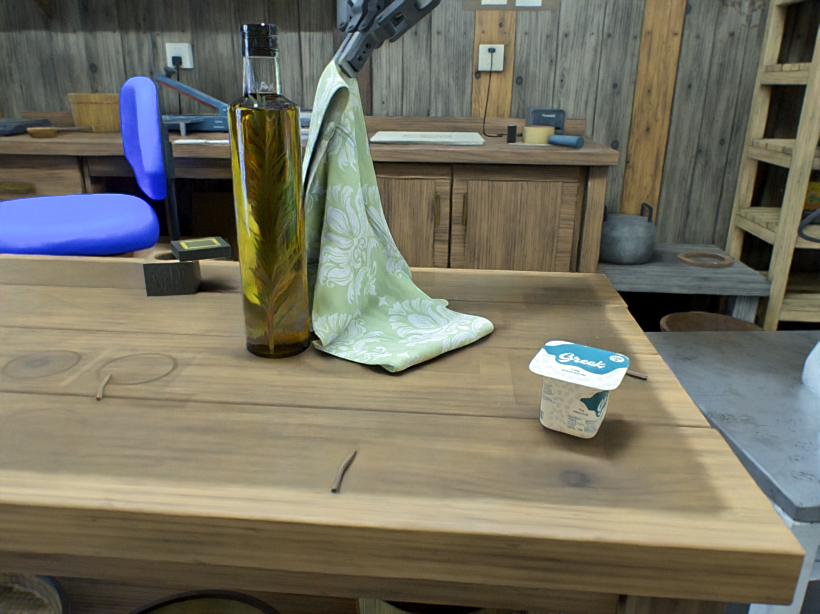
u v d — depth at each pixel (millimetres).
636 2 2266
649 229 2170
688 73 2328
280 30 2399
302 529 381
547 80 2377
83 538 397
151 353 604
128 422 482
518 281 834
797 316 2139
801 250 2501
